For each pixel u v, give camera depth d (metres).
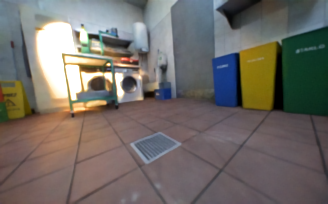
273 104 0.973
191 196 0.267
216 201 0.250
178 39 2.242
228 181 0.298
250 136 0.532
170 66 2.556
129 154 0.461
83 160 0.447
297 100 0.792
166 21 2.474
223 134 0.572
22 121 1.320
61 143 0.623
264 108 0.951
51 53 1.822
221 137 0.543
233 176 0.313
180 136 0.590
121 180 0.330
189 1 1.914
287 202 0.236
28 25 1.659
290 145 0.433
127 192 0.289
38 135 0.784
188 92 2.197
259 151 0.415
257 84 0.963
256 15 1.222
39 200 0.287
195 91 2.050
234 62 1.088
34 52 1.705
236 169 0.336
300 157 0.365
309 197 0.243
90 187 0.315
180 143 0.515
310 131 0.531
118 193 0.289
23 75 1.922
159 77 2.998
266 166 0.339
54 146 0.593
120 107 1.819
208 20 1.679
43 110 1.805
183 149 0.466
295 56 0.767
